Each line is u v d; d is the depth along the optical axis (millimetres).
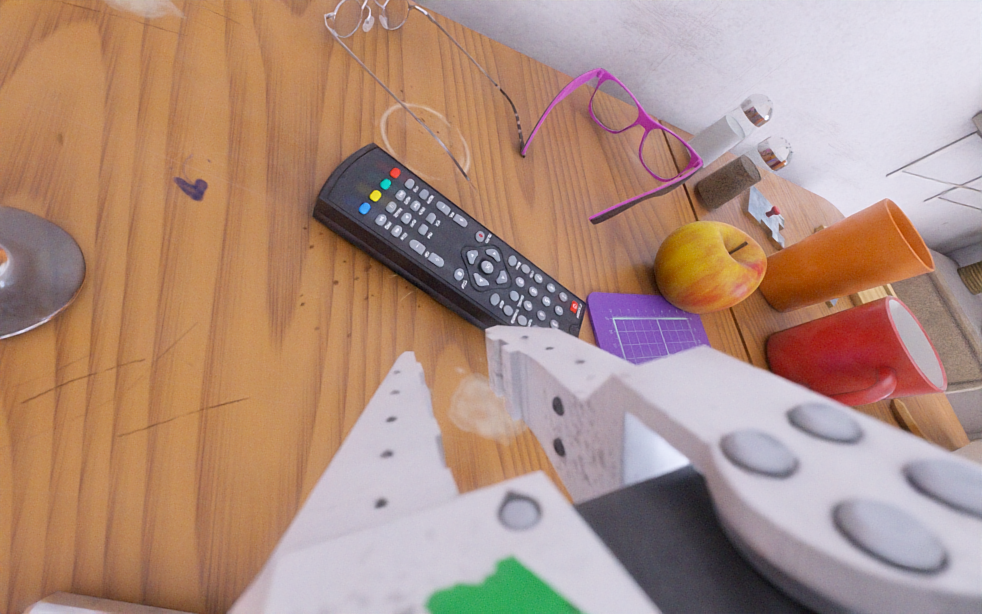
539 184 307
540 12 377
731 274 278
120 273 154
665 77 468
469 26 380
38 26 172
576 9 379
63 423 131
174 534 134
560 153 338
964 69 524
